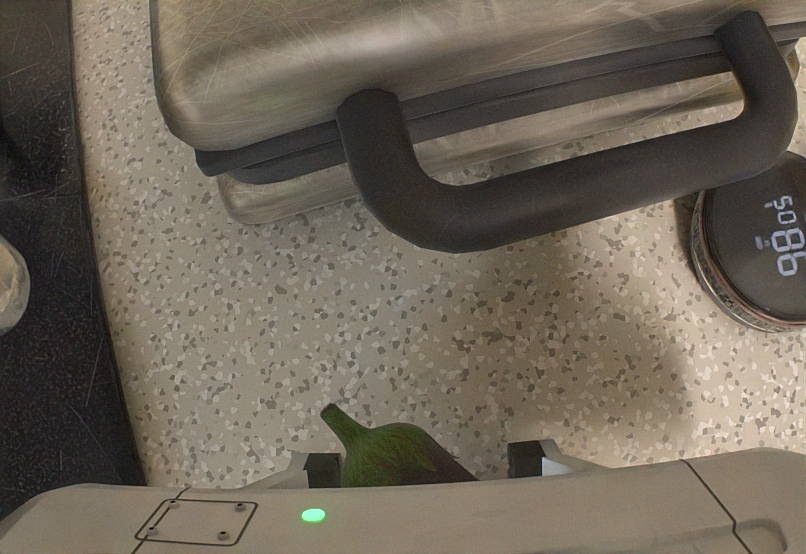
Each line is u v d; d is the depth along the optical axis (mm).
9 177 264
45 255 251
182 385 238
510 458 201
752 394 223
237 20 165
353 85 172
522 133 225
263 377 237
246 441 231
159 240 255
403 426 197
